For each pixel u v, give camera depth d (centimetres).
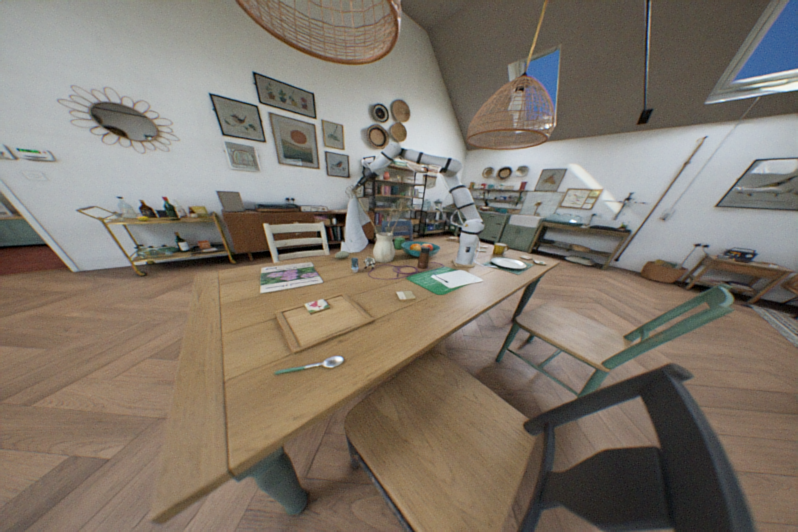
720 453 21.7
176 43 177.0
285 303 66.0
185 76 187.3
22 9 135.5
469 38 285.2
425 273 98.7
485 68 308.2
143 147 190.0
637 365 127.8
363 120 302.0
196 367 41.4
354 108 287.4
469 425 55.2
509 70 297.0
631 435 88.0
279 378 40.3
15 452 69.5
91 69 158.7
